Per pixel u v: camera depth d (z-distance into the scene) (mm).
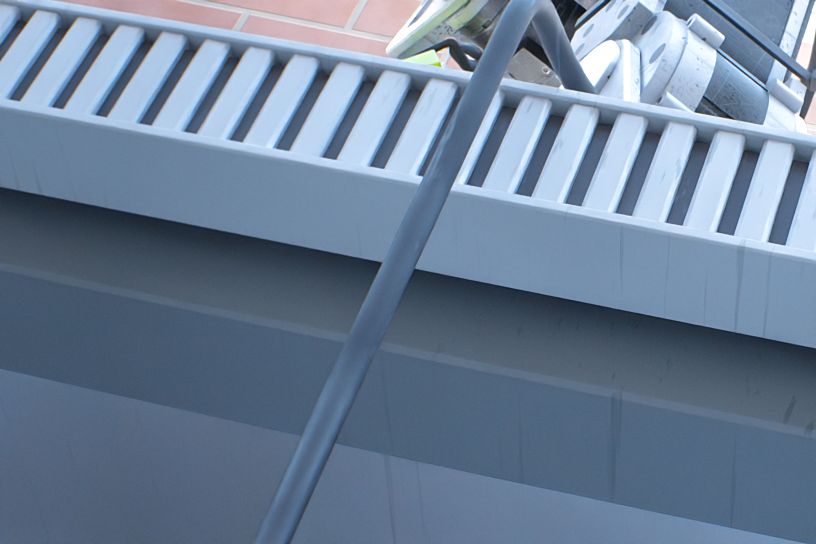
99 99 532
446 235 522
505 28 509
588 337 535
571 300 544
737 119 737
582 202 515
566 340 534
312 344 537
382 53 2198
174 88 536
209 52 544
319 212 526
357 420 555
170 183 532
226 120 526
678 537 636
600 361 530
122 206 543
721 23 809
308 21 2225
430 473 642
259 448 654
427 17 1107
